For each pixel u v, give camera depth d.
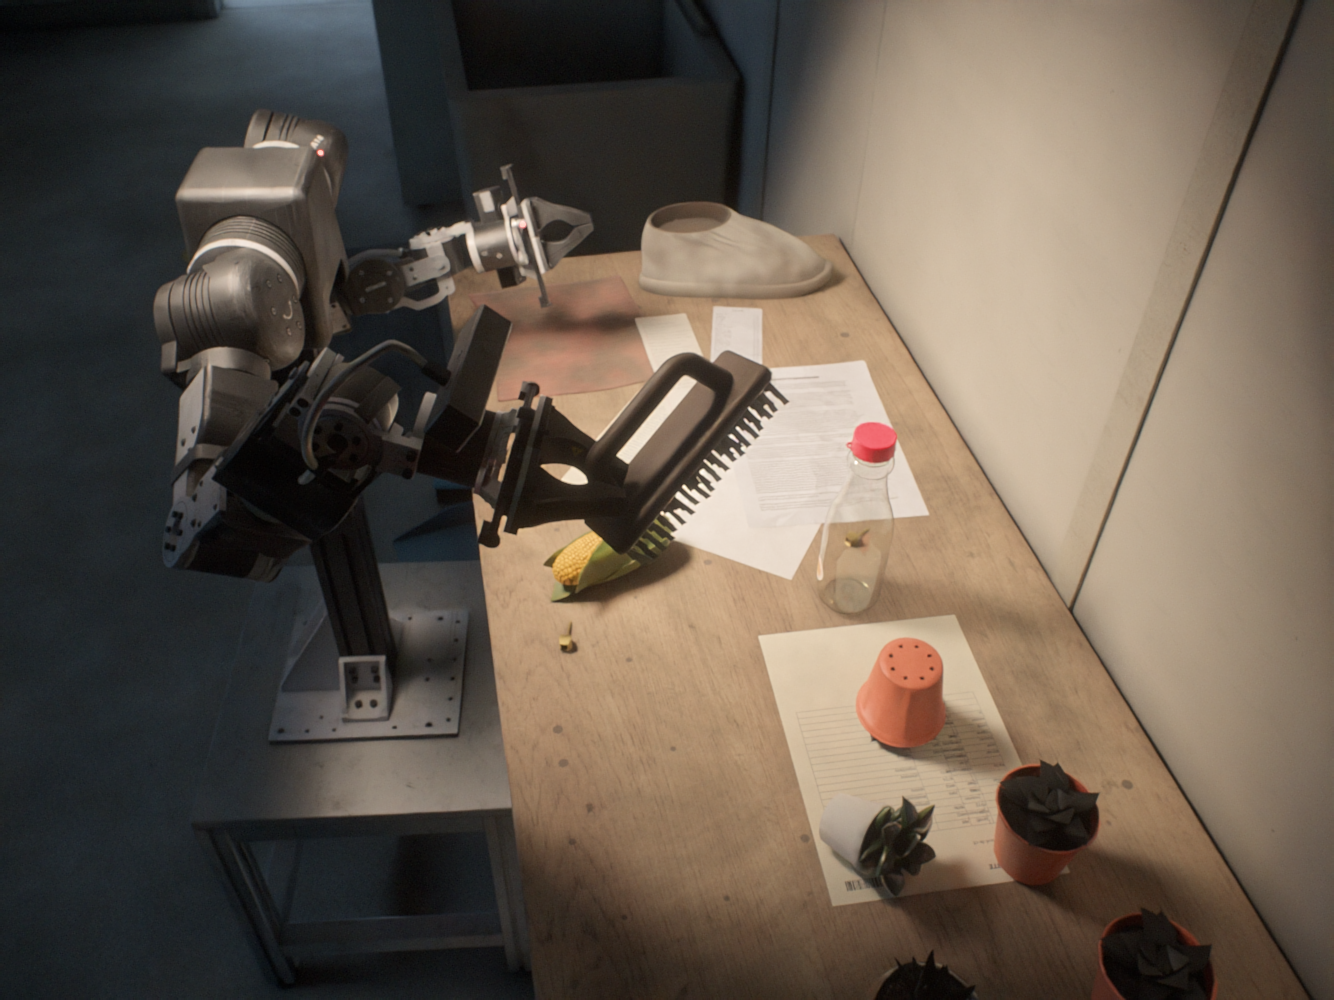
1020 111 1.193
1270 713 0.924
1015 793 0.946
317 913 1.845
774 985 0.904
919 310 1.519
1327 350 0.813
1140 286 1.024
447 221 3.495
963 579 1.235
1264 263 0.865
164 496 2.564
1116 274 1.059
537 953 0.920
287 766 1.497
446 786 1.479
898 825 0.924
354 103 4.105
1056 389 1.193
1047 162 1.153
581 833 1.000
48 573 2.384
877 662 1.039
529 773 1.044
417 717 1.546
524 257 1.398
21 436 2.708
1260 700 0.934
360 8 4.793
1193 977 0.832
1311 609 0.862
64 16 4.554
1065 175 1.123
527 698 1.107
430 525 2.480
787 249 1.604
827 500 1.322
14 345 2.977
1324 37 0.779
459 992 1.755
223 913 1.842
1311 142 0.803
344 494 0.822
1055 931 0.942
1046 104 1.141
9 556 2.418
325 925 1.686
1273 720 0.921
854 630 1.178
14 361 2.926
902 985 0.830
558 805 1.020
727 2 2.259
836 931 0.938
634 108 2.169
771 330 1.578
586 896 0.957
